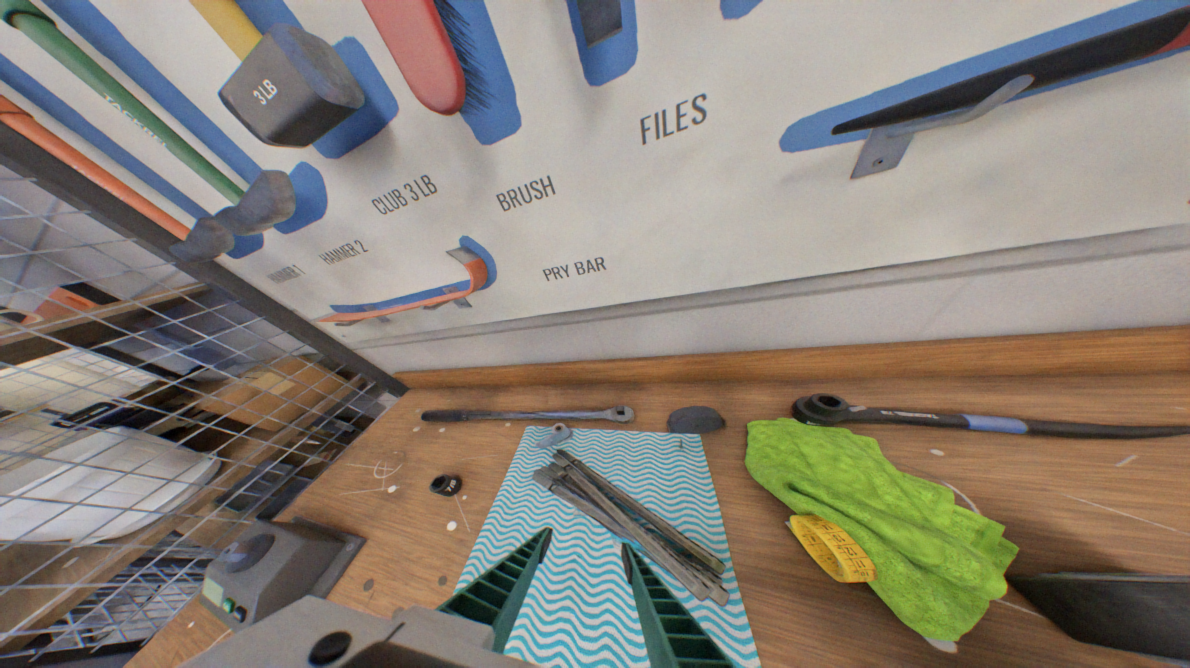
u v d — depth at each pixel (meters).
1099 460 0.236
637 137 0.204
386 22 0.134
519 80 0.191
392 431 0.587
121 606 1.289
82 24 0.213
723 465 0.324
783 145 0.192
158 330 0.800
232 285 0.475
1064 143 0.166
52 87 0.258
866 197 0.207
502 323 0.451
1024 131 0.166
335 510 0.439
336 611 0.055
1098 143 0.164
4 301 0.855
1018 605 0.186
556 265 0.314
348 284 0.418
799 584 0.224
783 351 0.368
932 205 0.203
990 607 0.189
